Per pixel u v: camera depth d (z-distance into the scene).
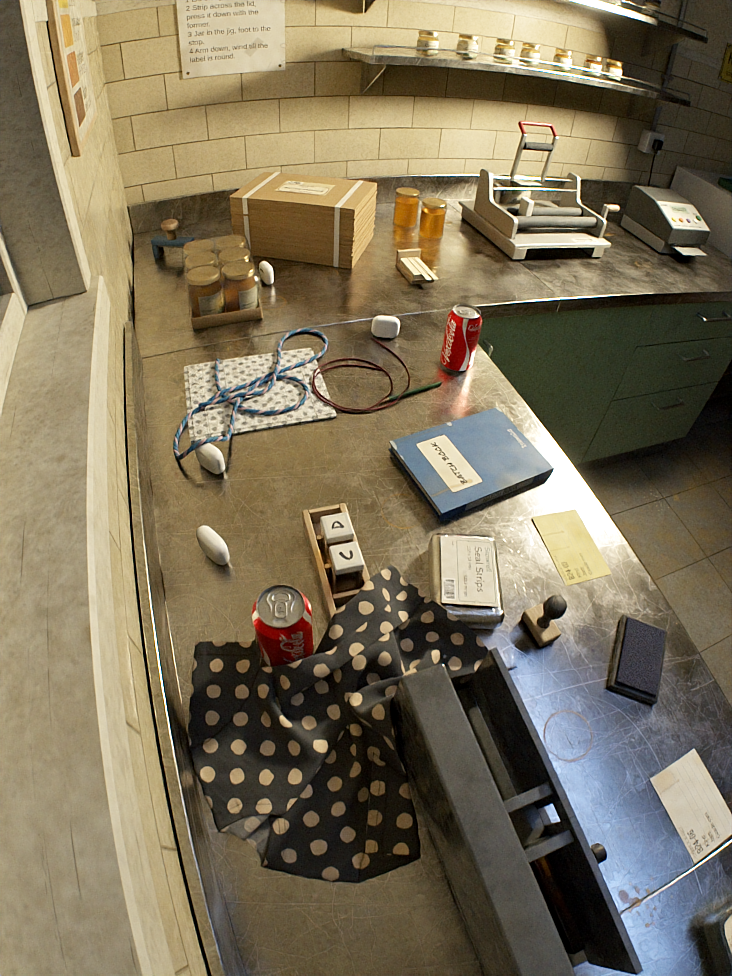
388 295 1.153
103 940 0.209
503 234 1.298
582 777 0.524
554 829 0.421
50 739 0.279
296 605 0.536
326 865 0.466
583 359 1.408
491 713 0.525
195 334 1.040
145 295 1.147
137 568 0.589
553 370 1.407
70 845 0.241
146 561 0.596
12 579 0.349
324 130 1.328
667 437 1.913
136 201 1.326
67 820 0.250
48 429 0.449
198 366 0.965
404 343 1.032
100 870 0.234
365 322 1.077
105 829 0.249
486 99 1.356
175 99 1.145
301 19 1.067
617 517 1.851
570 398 1.527
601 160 1.603
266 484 0.791
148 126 1.177
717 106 1.481
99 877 0.231
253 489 0.784
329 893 0.450
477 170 1.544
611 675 0.595
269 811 0.494
